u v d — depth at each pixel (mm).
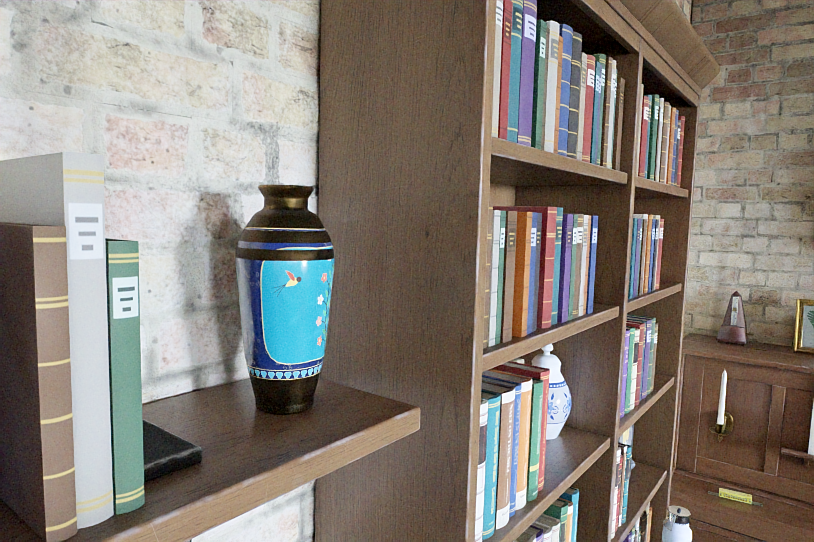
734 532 2011
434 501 686
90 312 354
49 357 334
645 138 1215
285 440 515
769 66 2368
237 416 573
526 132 752
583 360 1162
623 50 1075
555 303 888
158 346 617
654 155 1285
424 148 663
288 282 548
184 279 635
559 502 1015
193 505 399
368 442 550
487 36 606
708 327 2574
